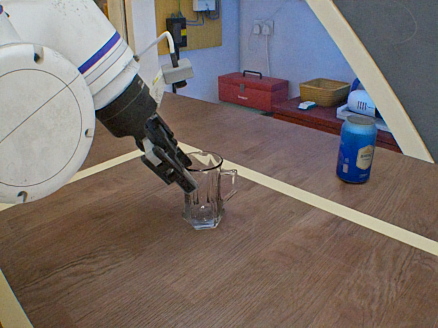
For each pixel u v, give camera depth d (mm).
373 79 852
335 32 882
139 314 366
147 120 404
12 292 383
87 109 209
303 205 568
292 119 1565
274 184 634
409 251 450
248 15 2054
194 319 362
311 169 687
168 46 1754
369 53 849
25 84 173
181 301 386
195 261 449
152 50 1657
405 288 388
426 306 358
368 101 1337
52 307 367
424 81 772
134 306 377
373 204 564
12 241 477
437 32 710
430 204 555
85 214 549
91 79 345
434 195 581
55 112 192
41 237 489
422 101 791
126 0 1509
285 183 637
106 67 348
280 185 630
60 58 188
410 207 550
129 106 386
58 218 537
